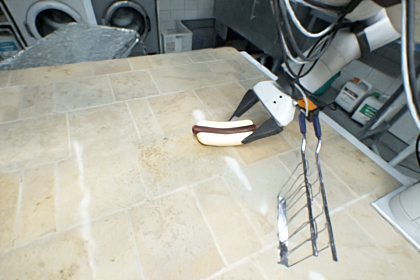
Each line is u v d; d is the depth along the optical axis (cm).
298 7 158.1
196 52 83.3
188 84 66.8
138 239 33.8
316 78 37.9
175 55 79.9
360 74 192.5
